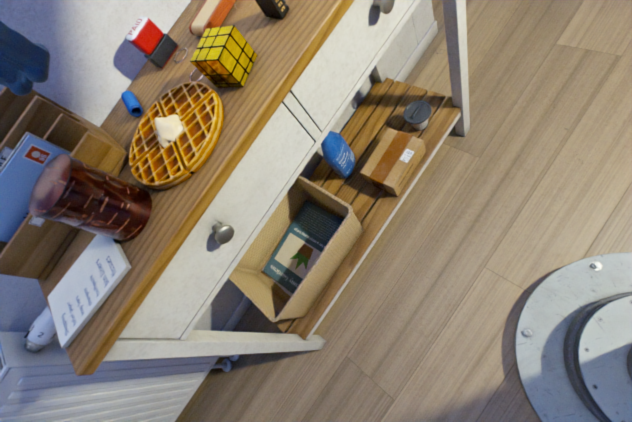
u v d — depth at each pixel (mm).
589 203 916
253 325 1263
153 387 918
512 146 1060
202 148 438
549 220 946
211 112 455
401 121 1079
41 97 522
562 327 817
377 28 548
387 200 1010
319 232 1058
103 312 442
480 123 1132
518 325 859
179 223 433
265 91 445
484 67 1195
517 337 851
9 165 443
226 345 675
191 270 507
